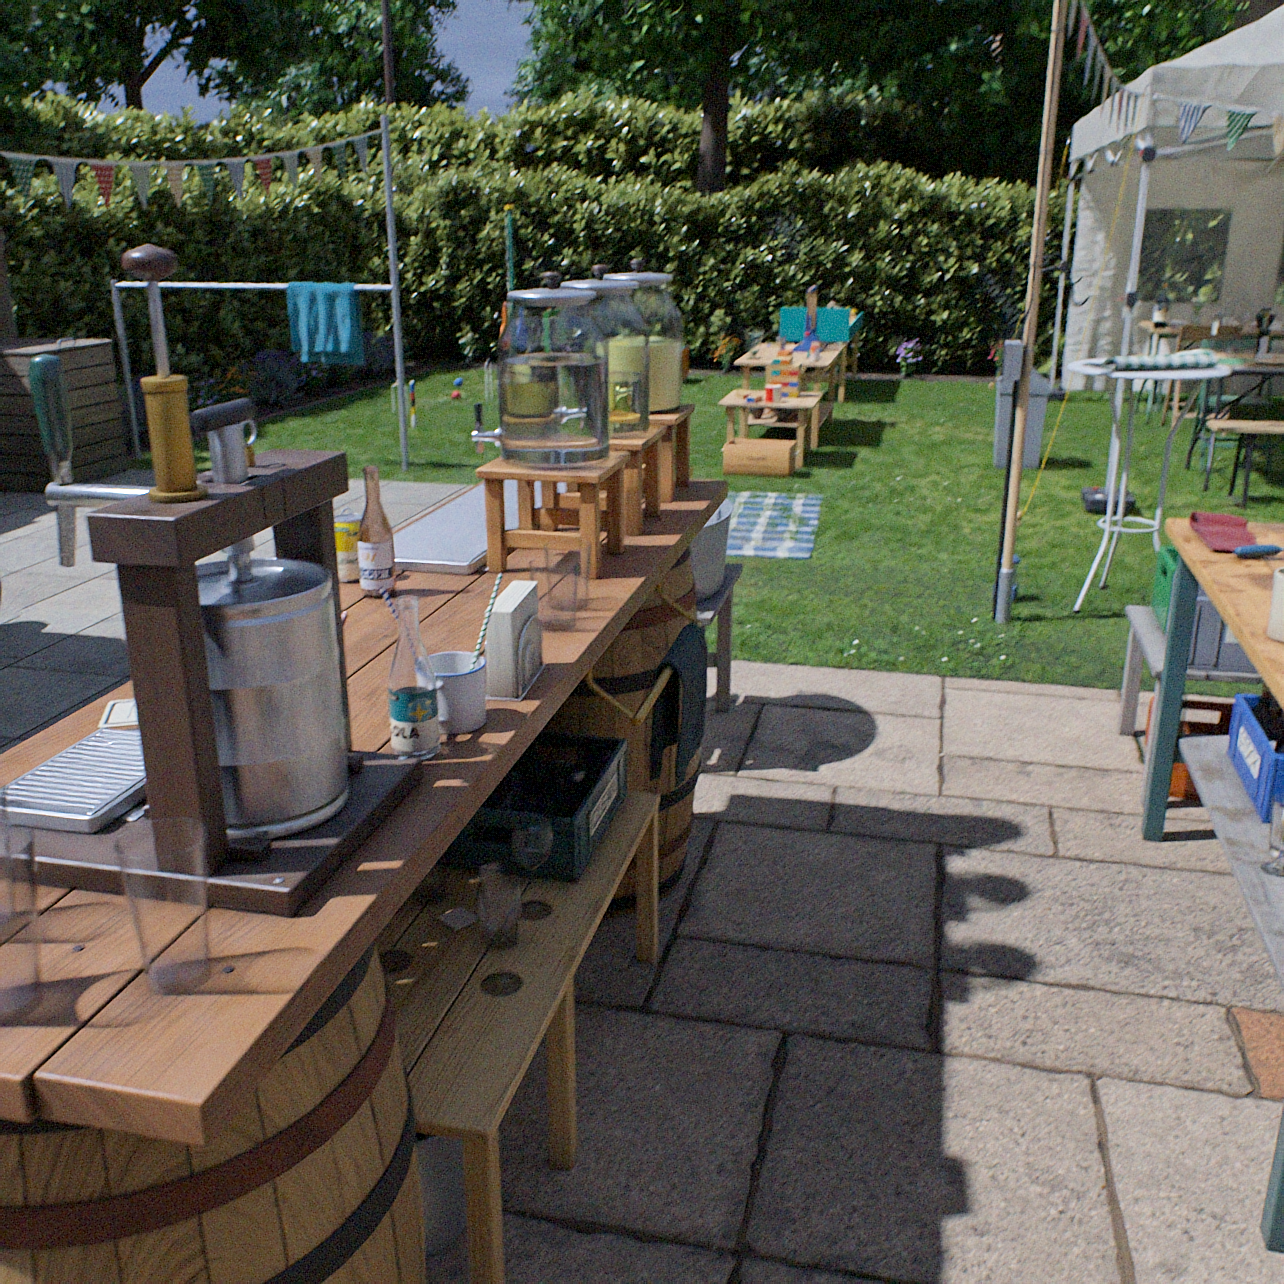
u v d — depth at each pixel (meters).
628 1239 2.063
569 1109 2.166
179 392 1.116
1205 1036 2.567
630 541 2.552
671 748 2.902
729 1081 2.436
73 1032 1.026
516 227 13.510
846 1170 2.210
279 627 1.214
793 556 6.114
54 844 1.265
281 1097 1.193
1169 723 3.249
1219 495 7.418
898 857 3.282
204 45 24.384
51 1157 1.099
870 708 4.272
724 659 4.175
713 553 3.708
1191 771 3.093
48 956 1.128
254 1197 1.181
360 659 1.879
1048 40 15.749
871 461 8.505
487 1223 1.782
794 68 16.368
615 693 2.775
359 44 40.450
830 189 12.640
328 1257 1.251
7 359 7.344
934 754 3.908
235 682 1.213
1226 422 7.199
